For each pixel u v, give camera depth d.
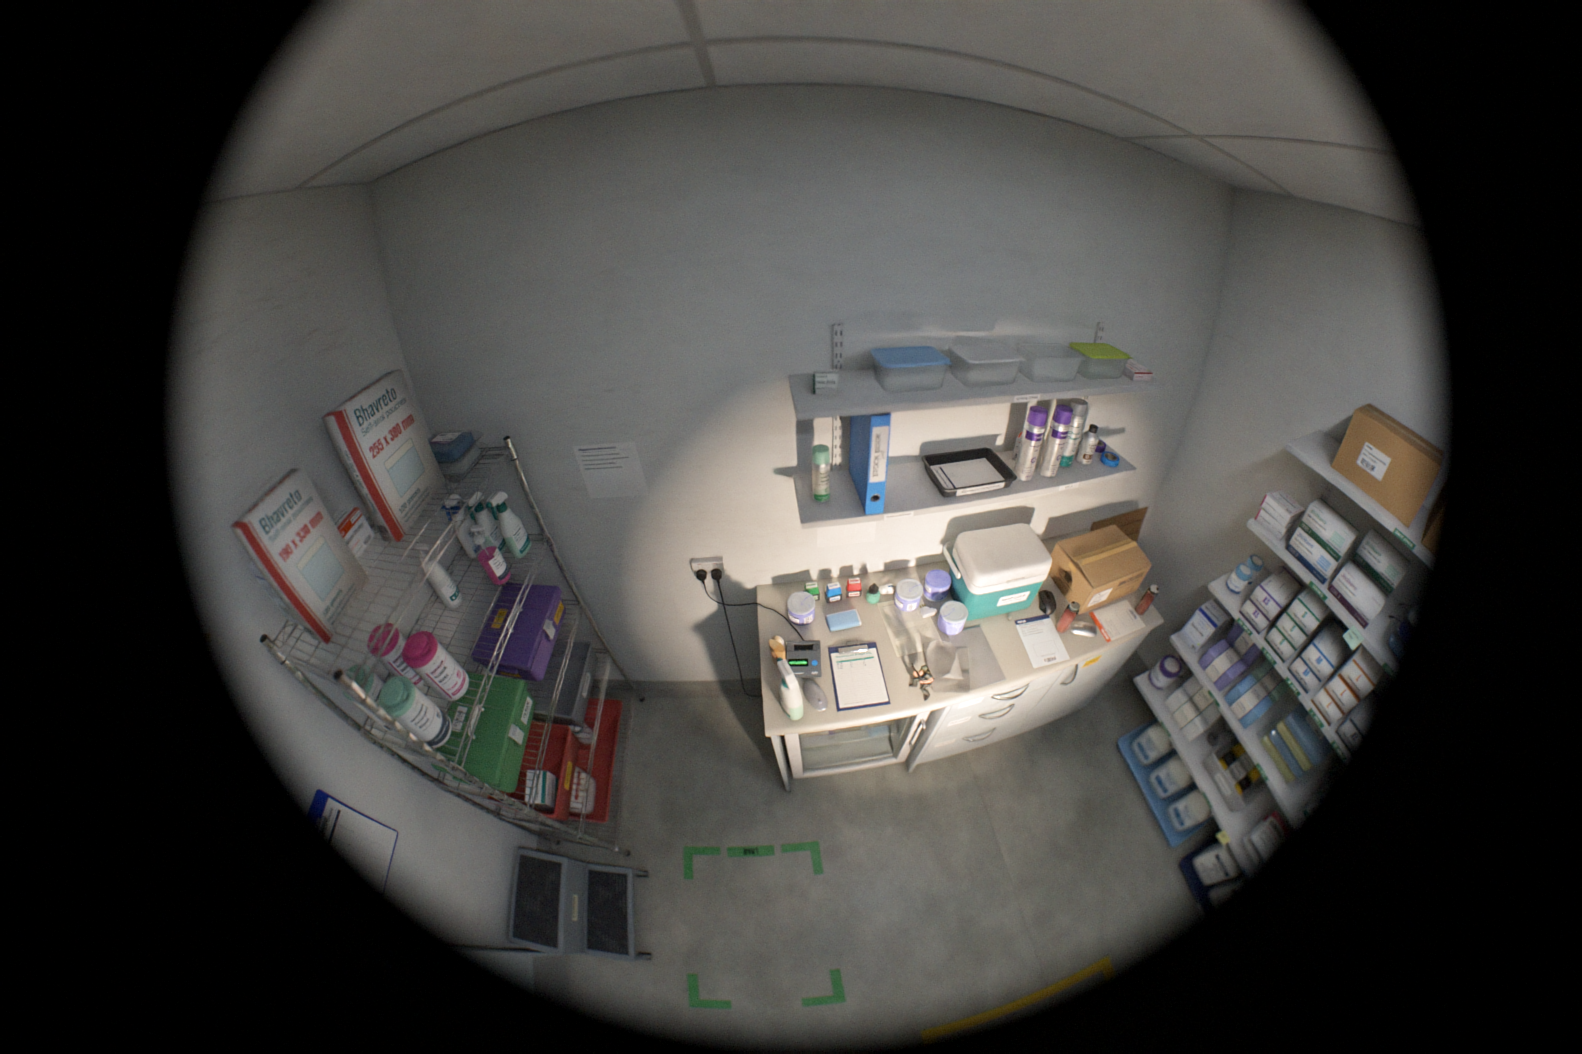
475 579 1.218
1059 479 1.202
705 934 0.773
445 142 0.681
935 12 0.428
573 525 1.310
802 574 1.526
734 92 0.818
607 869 0.885
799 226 0.989
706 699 1.849
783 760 1.232
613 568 1.417
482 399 1.067
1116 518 1.673
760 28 0.505
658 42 0.509
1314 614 0.570
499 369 1.037
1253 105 0.357
